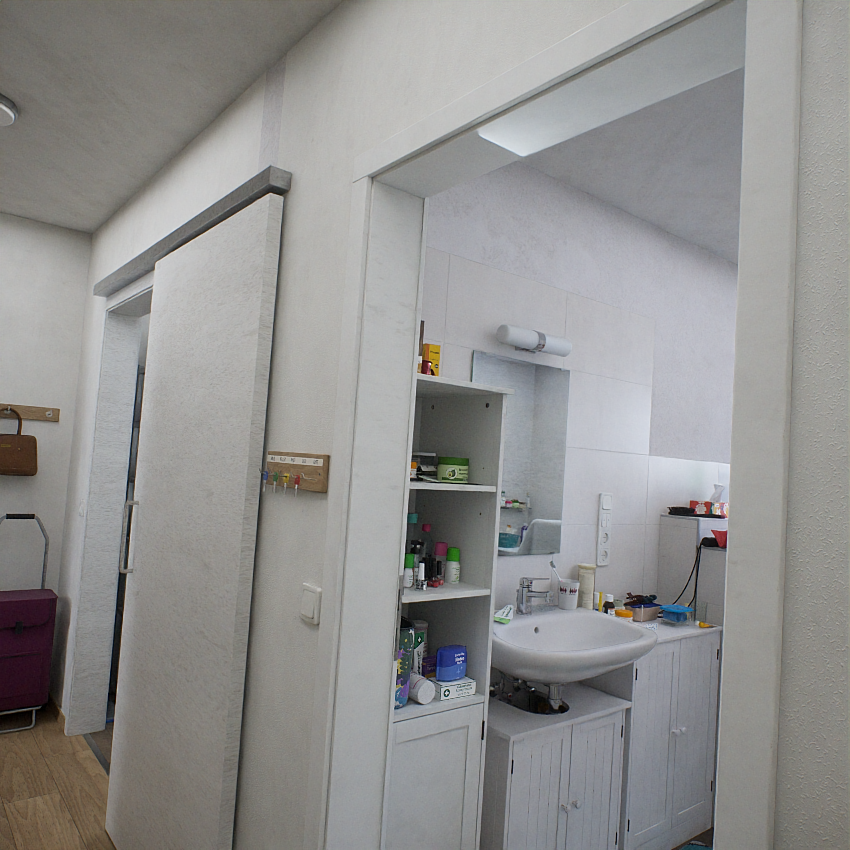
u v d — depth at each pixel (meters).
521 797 2.035
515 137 1.240
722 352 3.376
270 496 1.728
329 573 1.446
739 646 0.757
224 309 1.939
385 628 1.486
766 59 0.792
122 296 3.027
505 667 2.025
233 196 1.942
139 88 2.139
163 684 2.058
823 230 0.741
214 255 2.041
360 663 1.445
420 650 1.869
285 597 1.619
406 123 1.397
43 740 3.077
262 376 1.750
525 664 1.944
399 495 1.511
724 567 2.768
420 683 1.736
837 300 0.723
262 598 1.712
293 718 1.540
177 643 1.996
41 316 3.537
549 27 1.098
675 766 2.537
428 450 2.112
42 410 3.524
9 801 2.540
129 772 2.237
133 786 2.194
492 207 2.390
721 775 0.759
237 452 1.778
